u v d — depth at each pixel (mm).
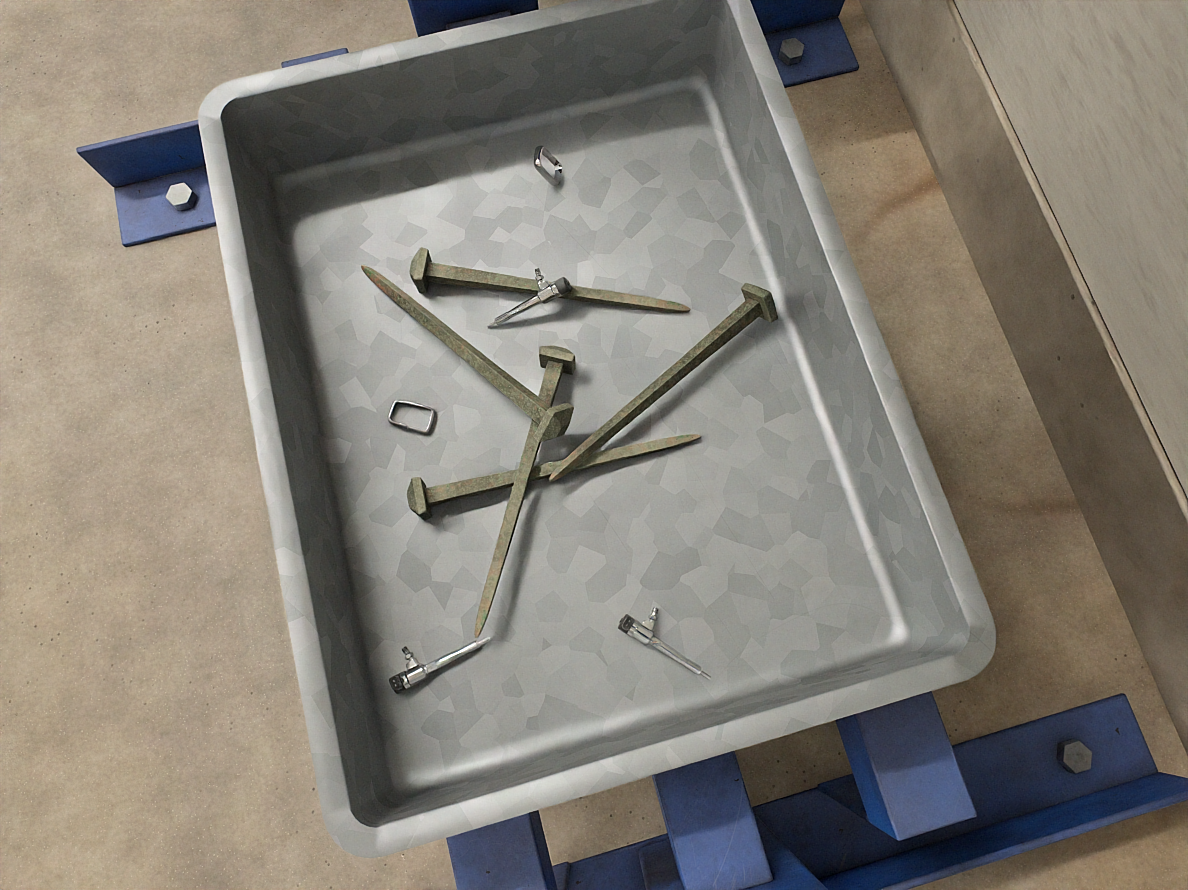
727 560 398
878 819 390
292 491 340
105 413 565
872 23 644
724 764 377
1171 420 458
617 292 426
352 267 437
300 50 641
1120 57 426
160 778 505
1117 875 493
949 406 569
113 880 490
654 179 452
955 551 333
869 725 382
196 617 530
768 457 412
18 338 579
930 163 617
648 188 450
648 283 436
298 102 400
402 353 425
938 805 373
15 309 584
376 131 435
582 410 418
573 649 387
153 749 509
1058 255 505
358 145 442
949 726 515
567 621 391
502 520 403
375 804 334
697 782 375
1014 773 503
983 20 523
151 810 500
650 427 415
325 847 496
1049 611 533
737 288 435
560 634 389
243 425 563
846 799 447
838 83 635
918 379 573
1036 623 531
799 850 492
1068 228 498
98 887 489
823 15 638
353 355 425
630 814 501
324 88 396
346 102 409
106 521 546
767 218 428
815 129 625
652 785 505
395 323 429
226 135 384
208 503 549
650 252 440
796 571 397
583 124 460
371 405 418
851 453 399
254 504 549
